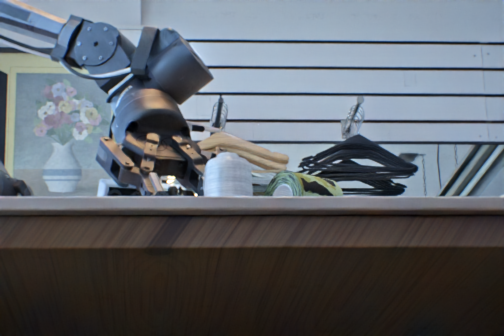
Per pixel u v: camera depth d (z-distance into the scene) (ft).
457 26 16.155
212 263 3.743
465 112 15.818
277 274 3.883
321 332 4.706
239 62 15.791
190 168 4.455
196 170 4.430
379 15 16.120
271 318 4.462
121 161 4.334
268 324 4.554
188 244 3.580
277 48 15.884
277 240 3.603
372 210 3.615
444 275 3.941
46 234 3.559
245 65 15.786
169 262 3.721
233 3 16.019
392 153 14.938
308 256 3.695
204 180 4.370
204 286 4.004
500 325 4.656
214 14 15.956
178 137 4.534
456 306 4.349
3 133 13.722
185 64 4.717
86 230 3.570
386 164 15.285
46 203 3.544
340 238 3.618
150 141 4.467
